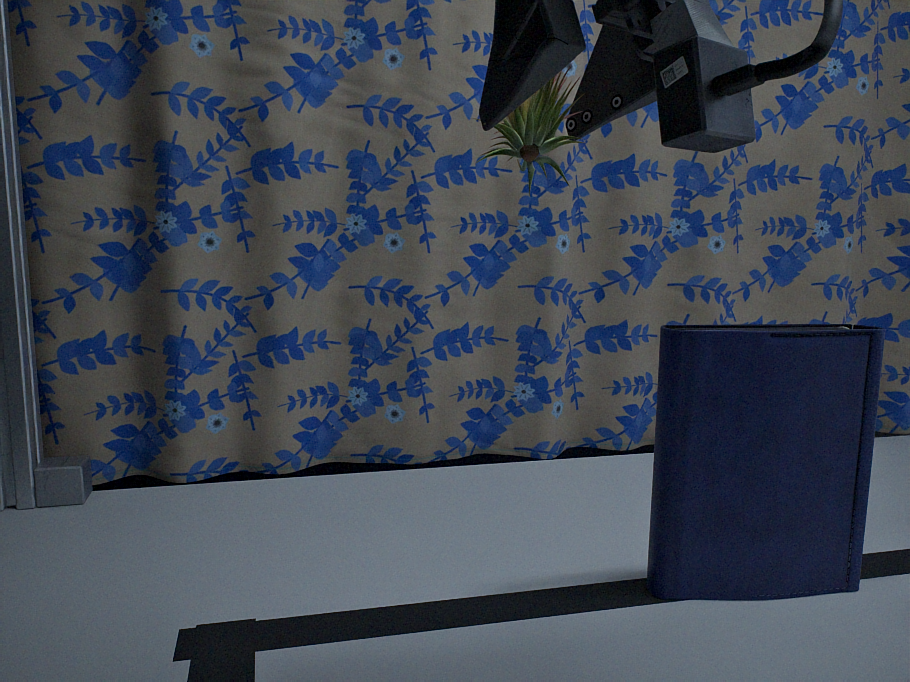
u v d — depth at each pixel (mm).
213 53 709
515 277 813
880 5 863
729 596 522
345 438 810
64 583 537
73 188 692
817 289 894
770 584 522
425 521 655
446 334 803
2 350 655
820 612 508
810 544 523
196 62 699
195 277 724
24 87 670
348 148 761
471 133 777
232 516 662
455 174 778
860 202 901
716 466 507
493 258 813
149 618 491
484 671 437
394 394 800
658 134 822
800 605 517
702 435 504
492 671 437
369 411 803
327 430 806
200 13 696
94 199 702
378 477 766
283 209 736
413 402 799
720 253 845
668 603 518
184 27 687
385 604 512
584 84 435
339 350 795
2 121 620
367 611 503
